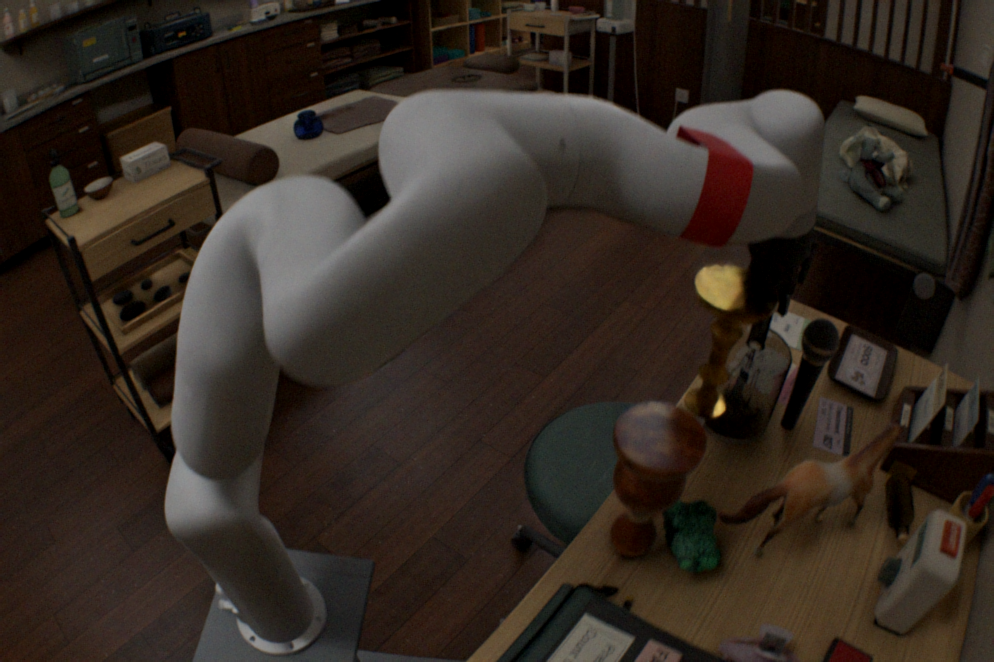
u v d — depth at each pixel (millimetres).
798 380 732
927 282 1408
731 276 593
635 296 2405
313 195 412
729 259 2624
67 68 3001
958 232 1167
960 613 505
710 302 557
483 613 1383
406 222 324
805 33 2878
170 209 1445
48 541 1475
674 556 643
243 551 554
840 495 563
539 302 2387
